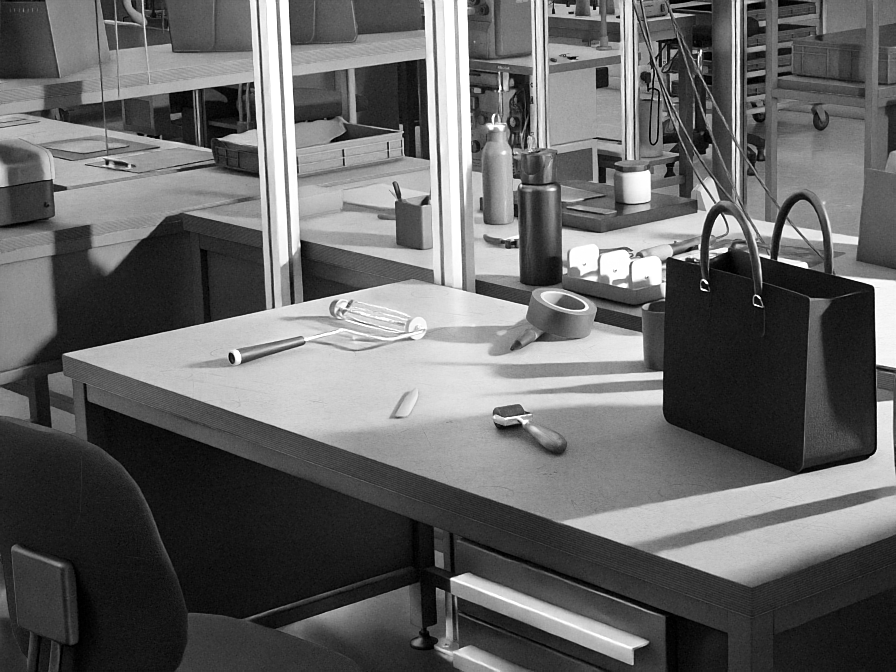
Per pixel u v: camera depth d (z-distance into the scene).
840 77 6.921
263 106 4.709
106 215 5.145
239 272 5.059
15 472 2.900
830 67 6.948
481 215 4.998
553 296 3.934
